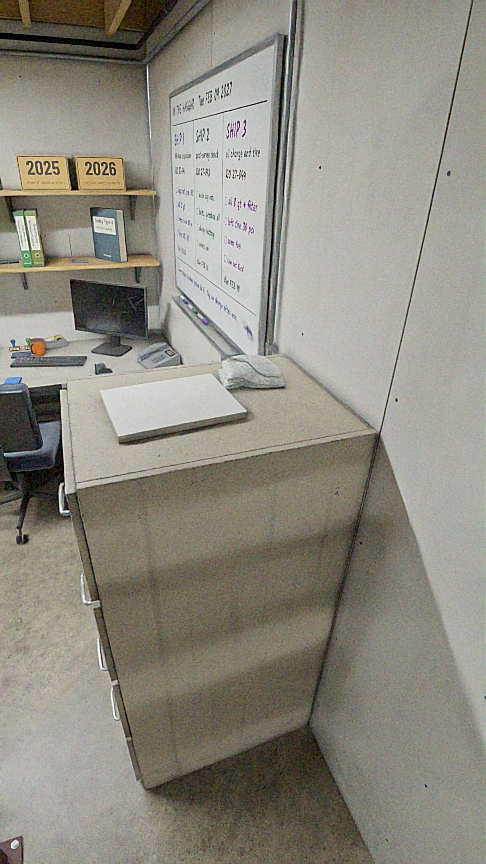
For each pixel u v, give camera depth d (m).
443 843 0.932
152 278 2.959
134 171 2.602
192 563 0.934
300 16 0.951
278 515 0.955
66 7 2.083
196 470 0.811
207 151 1.610
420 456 0.833
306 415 0.988
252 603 1.086
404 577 0.936
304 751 1.542
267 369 1.119
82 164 2.265
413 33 0.674
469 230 0.649
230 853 1.285
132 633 0.979
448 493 0.778
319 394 1.082
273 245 1.271
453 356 0.719
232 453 0.848
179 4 1.697
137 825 1.335
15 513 2.539
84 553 0.839
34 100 2.259
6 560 2.237
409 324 0.804
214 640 1.109
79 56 2.207
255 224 1.318
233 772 1.477
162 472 0.788
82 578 1.196
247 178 1.318
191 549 0.911
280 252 1.237
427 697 0.919
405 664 0.979
